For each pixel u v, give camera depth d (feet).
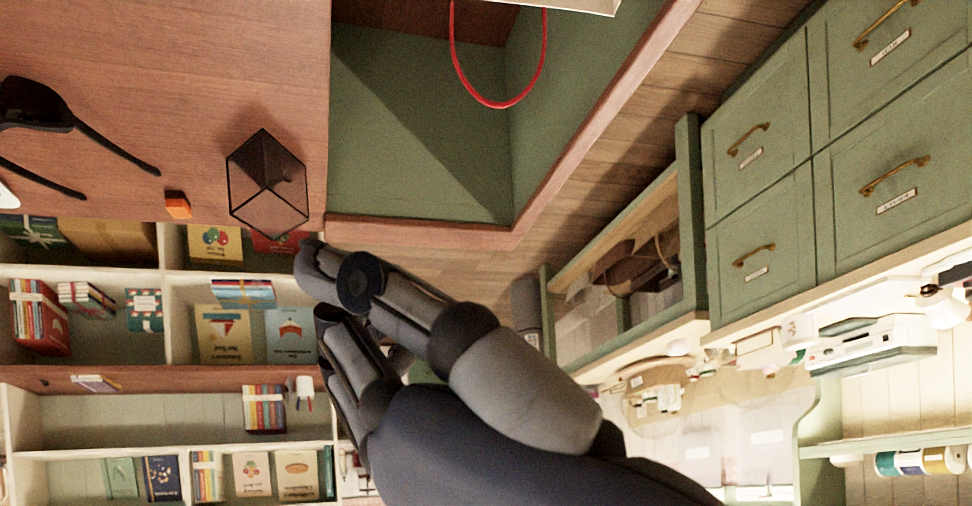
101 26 1.314
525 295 8.948
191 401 6.284
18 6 1.249
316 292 0.423
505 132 2.437
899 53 3.303
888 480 4.976
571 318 10.713
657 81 4.700
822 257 3.864
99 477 6.050
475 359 0.342
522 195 2.341
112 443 6.080
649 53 1.456
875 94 3.440
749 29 4.215
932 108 3.152
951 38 3.027
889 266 3.372
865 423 5.148
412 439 0.361
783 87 4.095
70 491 5.979
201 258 5.916
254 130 1.711
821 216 3.851
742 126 4.493
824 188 3.815
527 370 0.329
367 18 2.230
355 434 0.474
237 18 1.316
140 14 1.289
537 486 0.318
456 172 2.380
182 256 6.115
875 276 3.463
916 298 3.773
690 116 5.134
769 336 4.557
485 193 2.415
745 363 4.872
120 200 2.044
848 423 5.311
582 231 7.383
